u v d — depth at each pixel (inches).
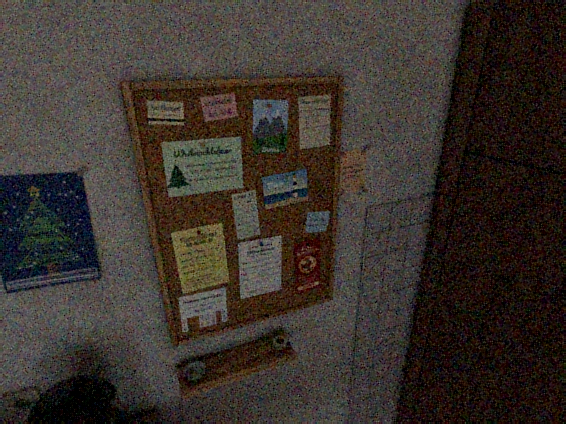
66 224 32.23
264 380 51.17
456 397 53.46
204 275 39.79
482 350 47.25
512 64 36.99
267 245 41.76
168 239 36.46
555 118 34.03
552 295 37.23
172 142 32.89
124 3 27.83
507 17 36.64
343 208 44.99
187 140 33.38
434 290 53.97
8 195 29.55
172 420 46.80
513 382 43.57
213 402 48.64
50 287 33.85
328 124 38.99
